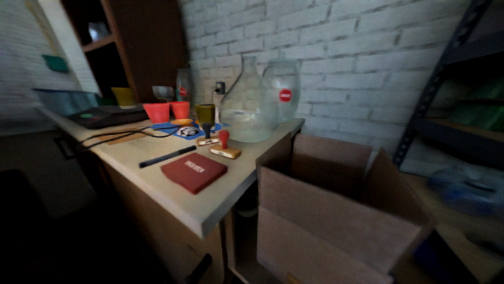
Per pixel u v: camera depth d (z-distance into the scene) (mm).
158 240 628
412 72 611
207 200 222
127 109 703
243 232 442
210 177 256
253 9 869
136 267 860
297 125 687
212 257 354
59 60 3281
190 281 305
